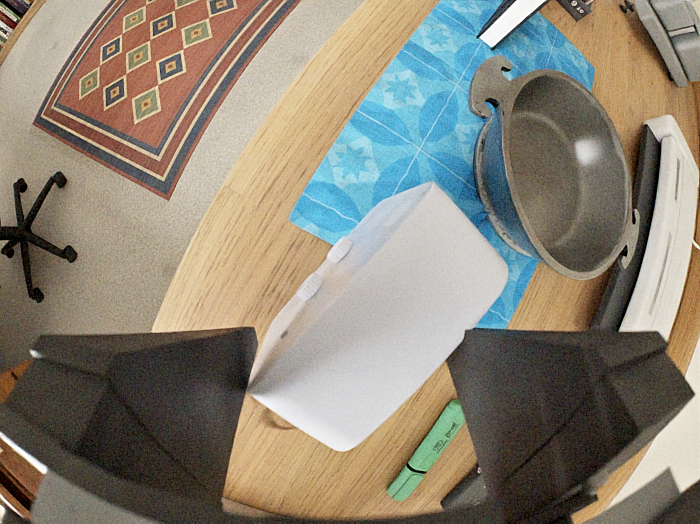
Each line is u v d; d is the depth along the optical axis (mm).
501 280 108
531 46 227
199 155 884
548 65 231
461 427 241
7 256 704
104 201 834
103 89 782
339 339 101
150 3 767
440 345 106
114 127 812
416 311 103
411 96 211
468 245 104
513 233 193
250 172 199
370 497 234
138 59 798
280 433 216
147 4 765
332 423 104
